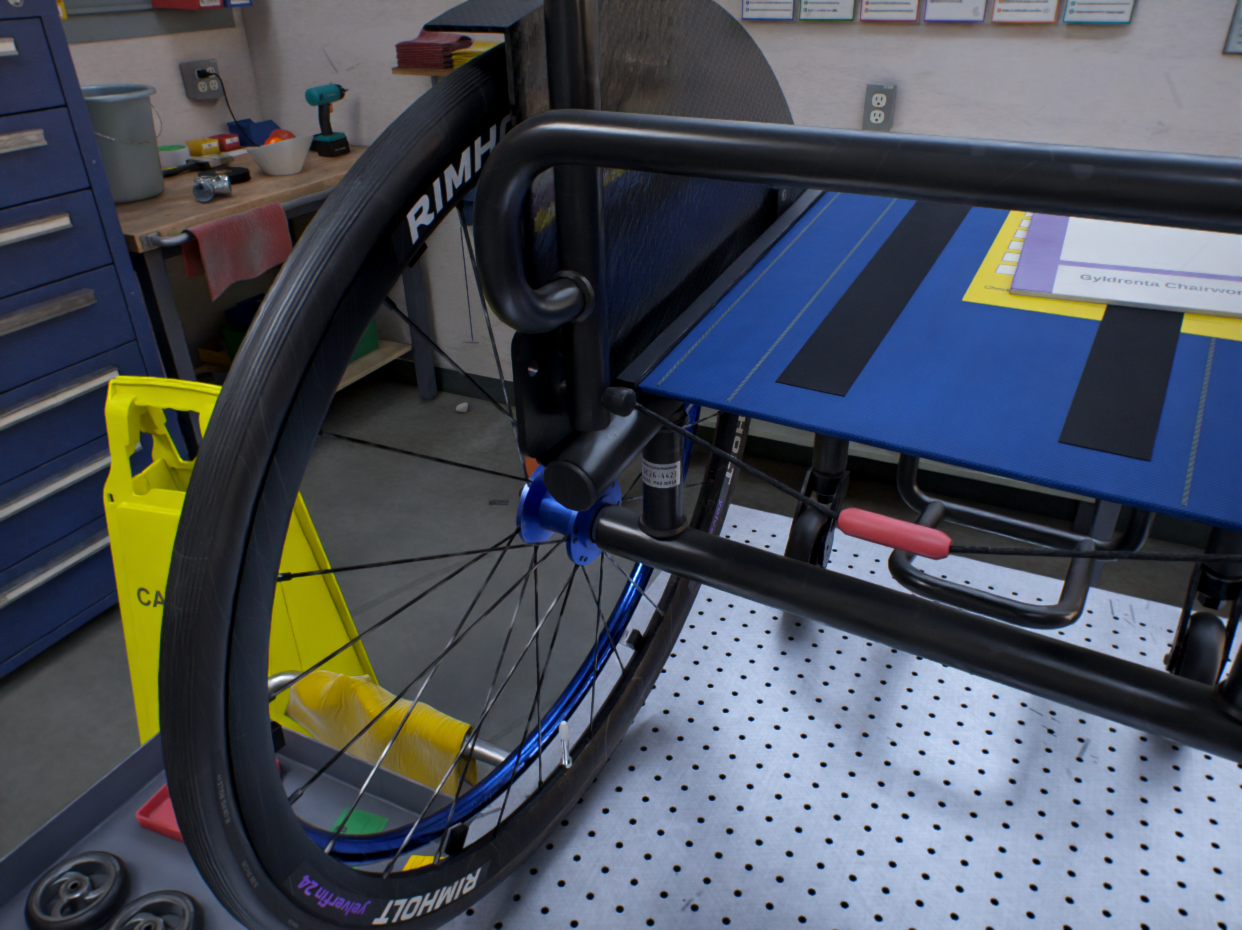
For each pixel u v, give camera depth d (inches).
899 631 19.53
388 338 138.02
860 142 10.60
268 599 14.95
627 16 17.32
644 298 20.58
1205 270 20.57
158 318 91.20
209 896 39.51
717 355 20.17
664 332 20.87
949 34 87.40
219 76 115.91
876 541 15.69
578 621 89.96
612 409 17.45
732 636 37.25
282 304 13.63
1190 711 17.03
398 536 103.74
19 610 81.28
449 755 44.30
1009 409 17.49
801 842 28.62
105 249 81.68
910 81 90.73
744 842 28.66
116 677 84.19
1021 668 18.38
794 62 94.72
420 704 46.29
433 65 105.63
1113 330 19.27
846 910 26.57
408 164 14.61
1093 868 27.62
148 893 39.69
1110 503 76.78
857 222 24.91
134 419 50.17
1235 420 16.53
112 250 82.21
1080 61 83.76
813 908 26.65
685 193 21.05
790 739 32.35
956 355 19.17
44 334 78.27
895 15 87.81
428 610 91.90
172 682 14.04
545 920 26.48
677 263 21.55
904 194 10.58
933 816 29.38
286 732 45.14
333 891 19.16
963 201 10.29
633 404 17.39
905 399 18.11
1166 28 79.90
